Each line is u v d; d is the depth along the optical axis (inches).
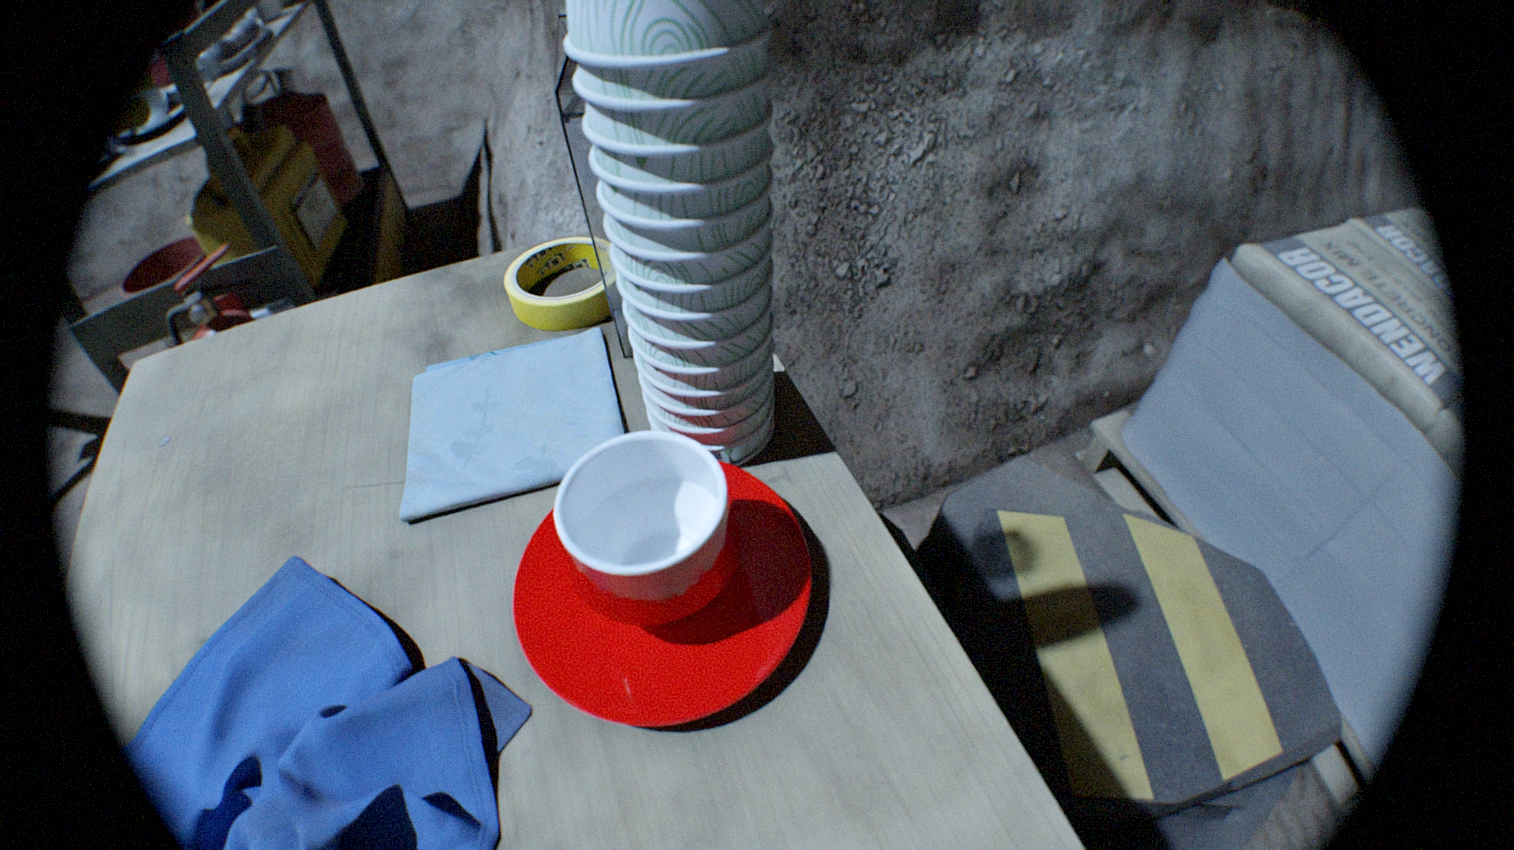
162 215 80.07
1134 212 52.55
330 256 59.69
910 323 48.53
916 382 49.58
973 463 52.63
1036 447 55.05
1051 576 33.78
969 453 52.28
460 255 79.62
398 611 12.34
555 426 15.49
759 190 10.22
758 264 11.07
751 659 10.90
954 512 41.54
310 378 17.29
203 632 11.92
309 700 10.99
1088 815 27.59
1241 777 26.07
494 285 20.02
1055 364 54.39
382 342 18.26
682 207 9.61
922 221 46.59
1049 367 54.38
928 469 51.19
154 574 12.85
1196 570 33.53
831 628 11.95
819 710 10.92
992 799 9.80
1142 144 50.14
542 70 45.70
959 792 9.91
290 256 39.73
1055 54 44.92
